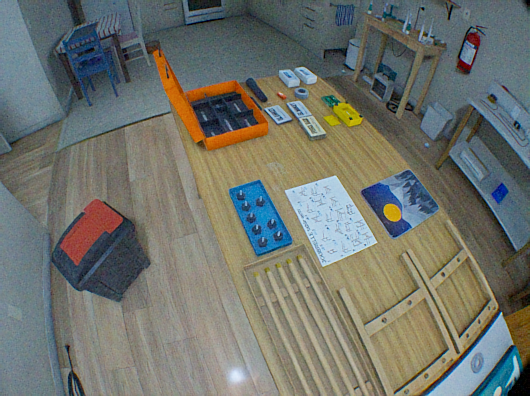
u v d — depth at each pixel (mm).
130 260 1313
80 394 963
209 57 3148
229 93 1211
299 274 669
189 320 1285
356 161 909
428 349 472
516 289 1001
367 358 501
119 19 2588
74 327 1235
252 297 643
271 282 642
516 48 880
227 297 1360
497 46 1069
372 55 2705
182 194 1813
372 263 666
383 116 2258
